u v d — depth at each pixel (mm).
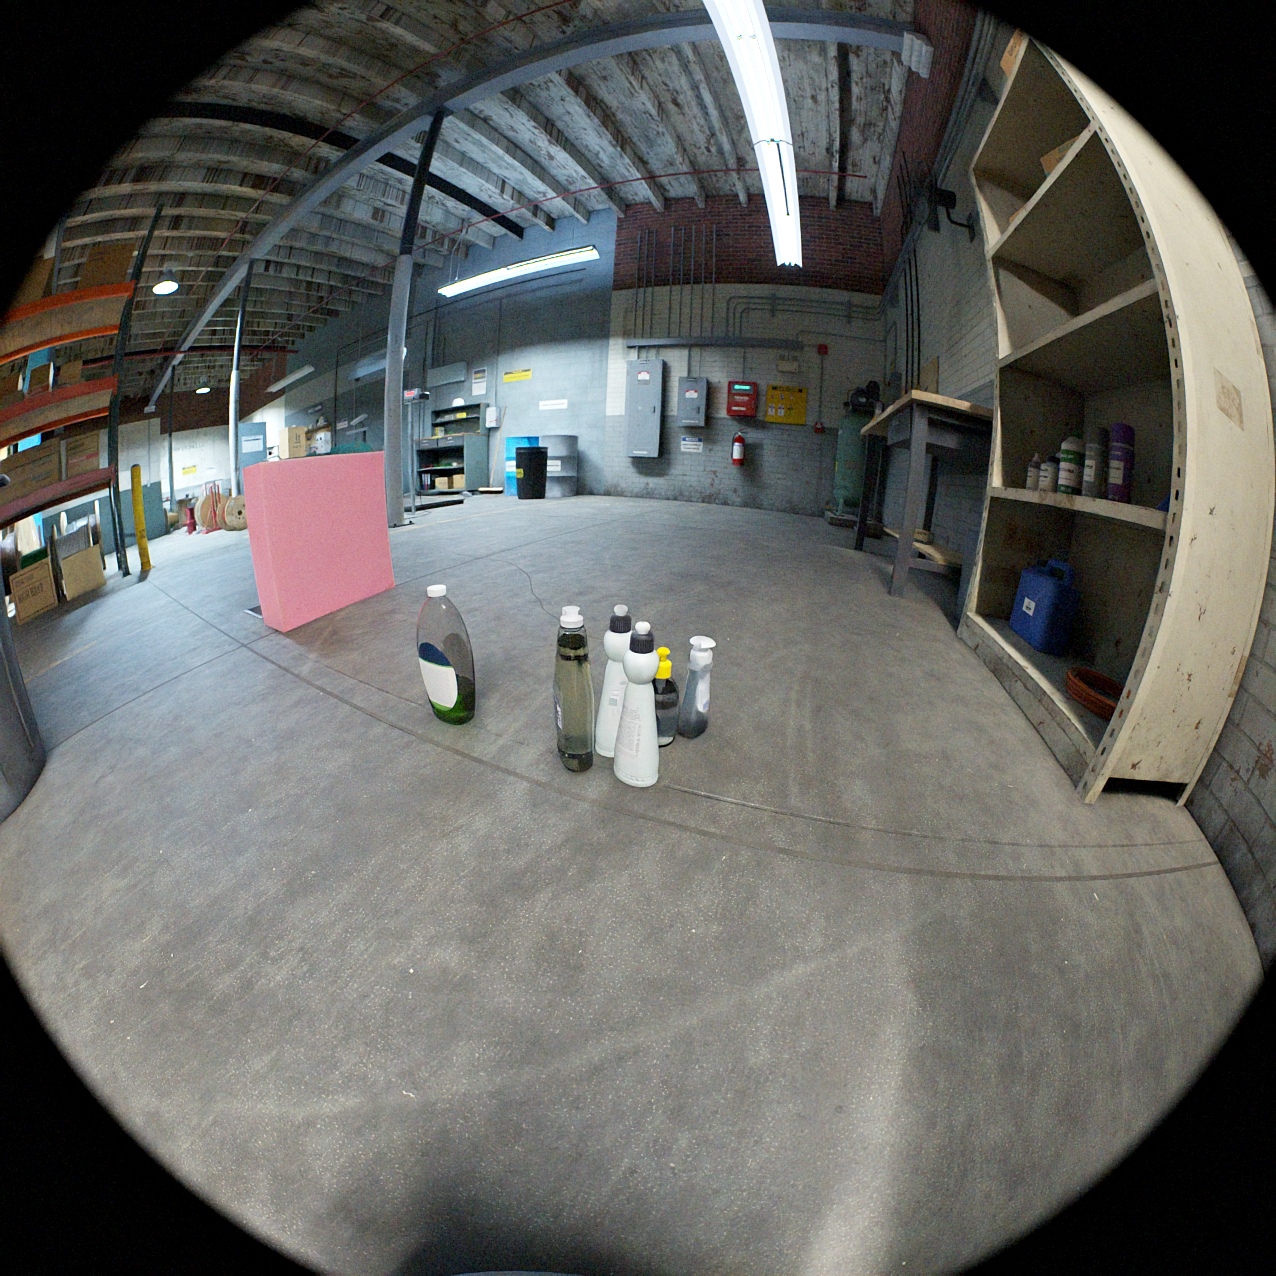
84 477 1213
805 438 4915
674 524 3300
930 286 2205
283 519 953
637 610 1311
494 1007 280
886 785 585
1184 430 219
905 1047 220
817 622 1292
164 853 292
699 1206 111
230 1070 112
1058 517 981
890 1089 184
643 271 4717
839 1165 127
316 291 5060
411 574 1642
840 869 444
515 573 1681
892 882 414
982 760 621
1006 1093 126
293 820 435
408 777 562
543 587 1505
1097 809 438
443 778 571
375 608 1239
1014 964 261
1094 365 568
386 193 2950
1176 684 334
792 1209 95
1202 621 282
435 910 369
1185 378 179
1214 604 258
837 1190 103
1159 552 530
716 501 5616
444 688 662
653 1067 239
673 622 1227
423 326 6092
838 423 4694
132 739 452
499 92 1601
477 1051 235
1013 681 839
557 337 5477
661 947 359
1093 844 375
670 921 389
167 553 2735
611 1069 236
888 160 2126
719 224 4108
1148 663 359
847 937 354
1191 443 216
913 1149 117
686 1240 79
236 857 346
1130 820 384
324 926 311
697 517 3893
